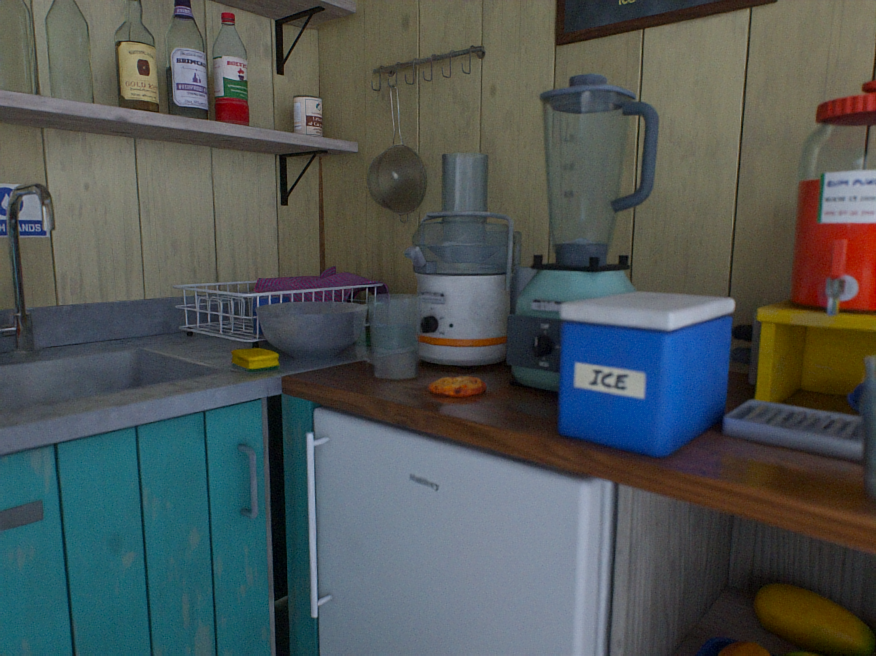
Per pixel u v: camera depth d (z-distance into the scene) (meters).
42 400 1.299
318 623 1.254
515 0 1.477
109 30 1.482
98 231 1.510
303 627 1.273
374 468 1.078
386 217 1.815
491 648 0.958
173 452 1.059
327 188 1.964
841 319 0.866
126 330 1.560
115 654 1.019
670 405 0.746
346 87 1.861
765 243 1.203
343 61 1.857
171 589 1.082
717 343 0.852
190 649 1.121
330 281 1.752
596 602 0.908
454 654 1.008
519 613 0.916
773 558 1.217
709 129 1.242
